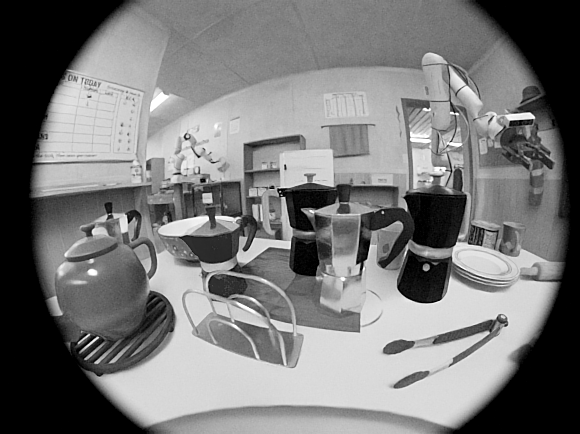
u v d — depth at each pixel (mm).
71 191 334
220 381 99
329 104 2025
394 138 1859
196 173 2682
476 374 55
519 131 160
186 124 2835
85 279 67
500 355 55
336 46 1382
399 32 950
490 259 218
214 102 2538
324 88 2000
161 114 2399
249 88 2297
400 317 182
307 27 1089
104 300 78
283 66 1820
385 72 1696
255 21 948
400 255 310
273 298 259
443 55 1033
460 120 1542
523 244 683
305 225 322
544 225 456
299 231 335
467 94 316
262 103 2293
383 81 1739
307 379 112
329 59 1659
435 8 498
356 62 1663
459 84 329
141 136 880
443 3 413
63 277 50
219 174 2704
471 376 57
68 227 377
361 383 99
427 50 1067
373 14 805
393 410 61
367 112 1901
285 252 463
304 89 2081
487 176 1277
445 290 192
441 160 552
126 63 533
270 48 1410
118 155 708
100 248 98
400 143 1846
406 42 1060
